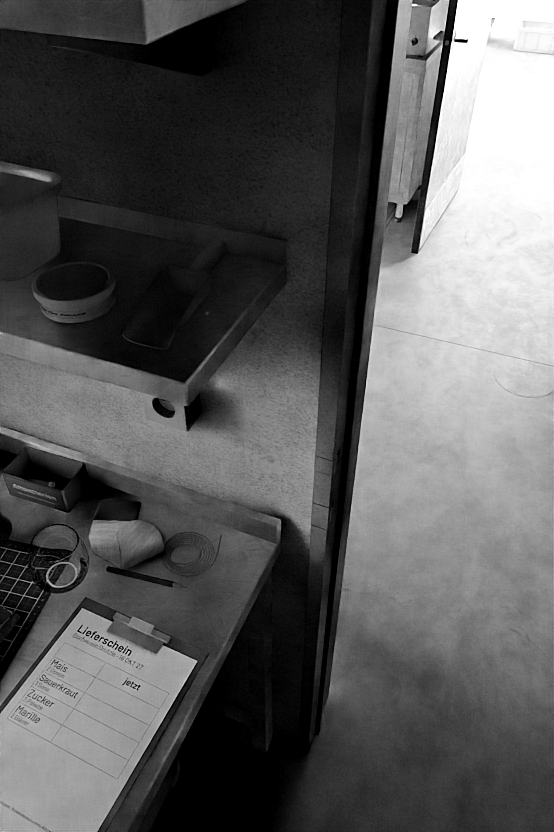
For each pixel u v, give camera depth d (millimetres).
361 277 836
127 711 926
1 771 867
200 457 1126
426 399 2748
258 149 737
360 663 1883
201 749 1707
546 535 2222
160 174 808
